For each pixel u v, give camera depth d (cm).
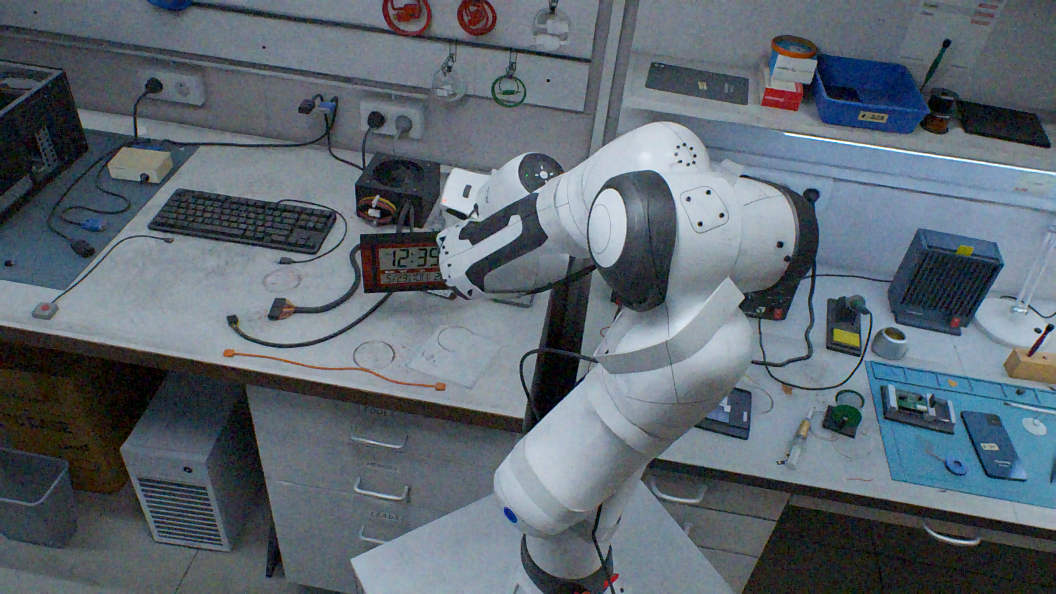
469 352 147.6
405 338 149.1
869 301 184.3
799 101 151.4
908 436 153.3
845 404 149.4
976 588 218.1
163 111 199.7
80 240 160.1
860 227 186.2
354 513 171.3
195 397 197.4
